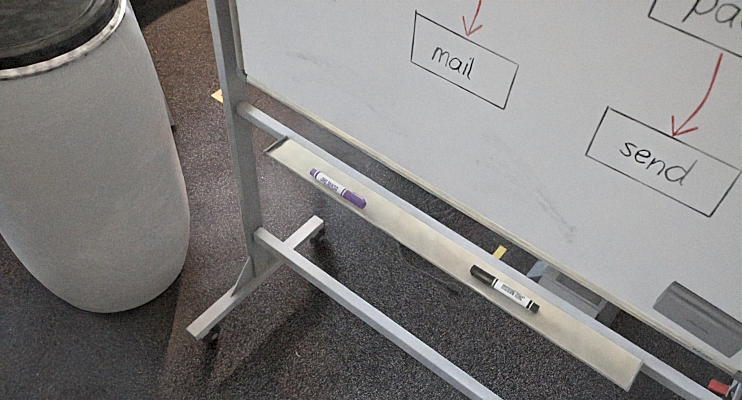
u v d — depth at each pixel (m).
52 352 1.841
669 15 0.694
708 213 0.811
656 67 0.738
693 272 0.882
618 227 0.919
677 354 1.965
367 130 1.158
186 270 2.049
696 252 0.859
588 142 0.863
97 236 1.602
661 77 0.742
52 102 1.300
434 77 0.972
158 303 1.966
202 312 1.955
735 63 0.680
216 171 2.332
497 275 1.143
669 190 0.827
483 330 1.976
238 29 1.222
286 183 2.316
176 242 1.866
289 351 1.890
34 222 1.522
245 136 1.487
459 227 2.234
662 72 0.738
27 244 1.607
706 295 0.892
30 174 1.395
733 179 0.761
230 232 2.158
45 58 1.251
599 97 0.810
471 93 0.944
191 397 1.781
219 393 1.794
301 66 1.168
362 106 1.125
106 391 1.777
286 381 1.829
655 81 0.750
